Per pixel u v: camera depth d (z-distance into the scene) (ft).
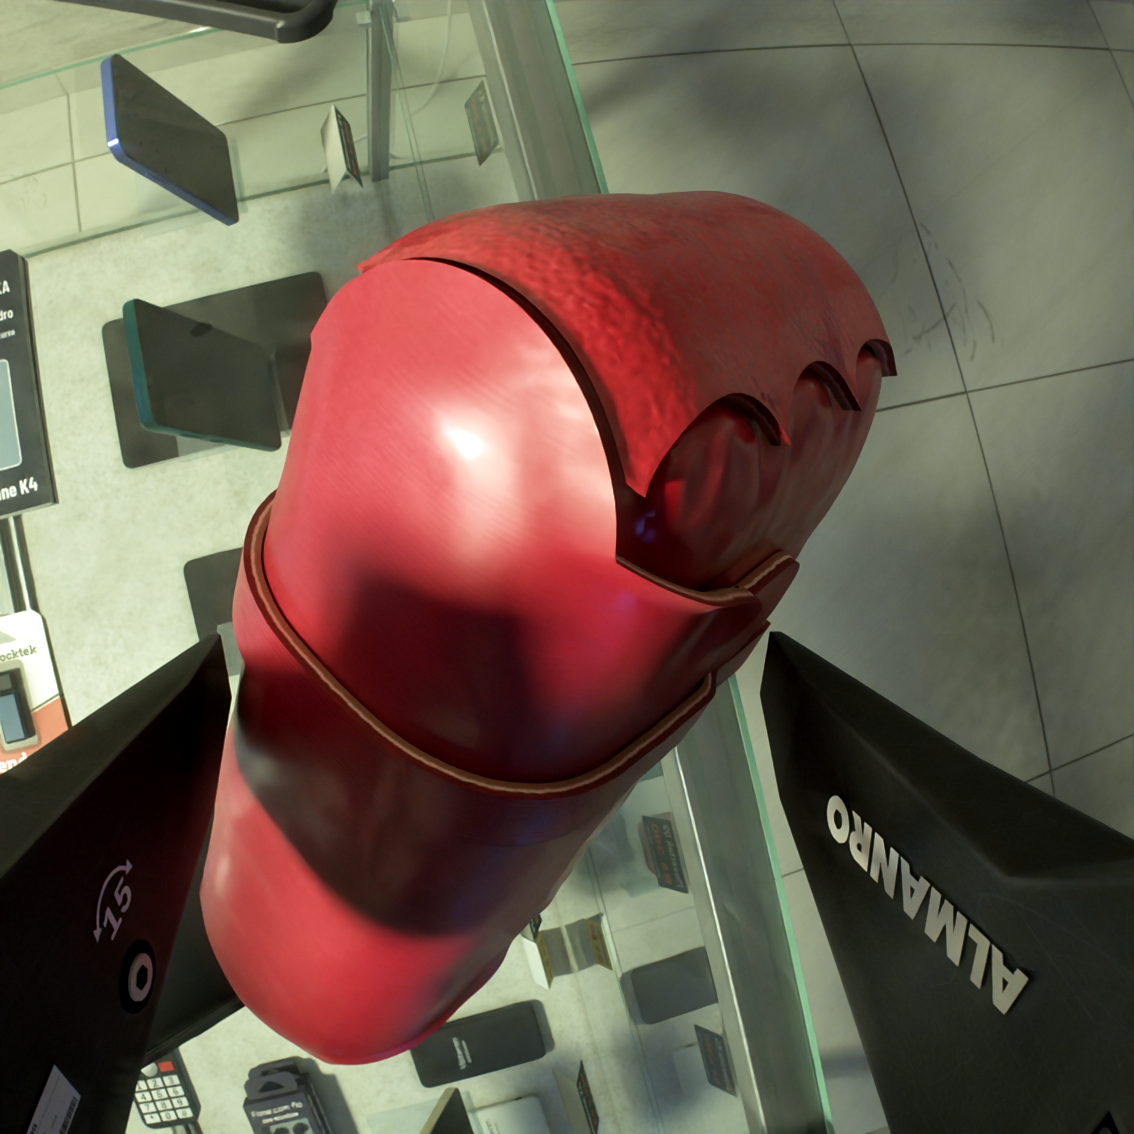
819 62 4.635
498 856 0.354
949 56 4.800
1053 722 4.624
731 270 0.297
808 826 0.369
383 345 0.266
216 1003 0.940
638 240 0.277
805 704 0.367
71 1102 0.250
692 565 0.286
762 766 4.320
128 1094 0.290
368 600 0.297
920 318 4.624
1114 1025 0.195
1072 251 4.850
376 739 0.310
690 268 0.281
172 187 1.851
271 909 0.430
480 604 0.272
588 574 0.263
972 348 4.668
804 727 0.369
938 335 4.638
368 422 0.272
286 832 0.387
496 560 0.264
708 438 0.267
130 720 0.318
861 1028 0.327
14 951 0.230
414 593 0.283
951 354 4.644
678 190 4.431
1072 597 4.690
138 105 1.732
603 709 0.304
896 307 4.603
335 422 0.283
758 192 4.507
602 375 0.249
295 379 3.226
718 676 0.413
